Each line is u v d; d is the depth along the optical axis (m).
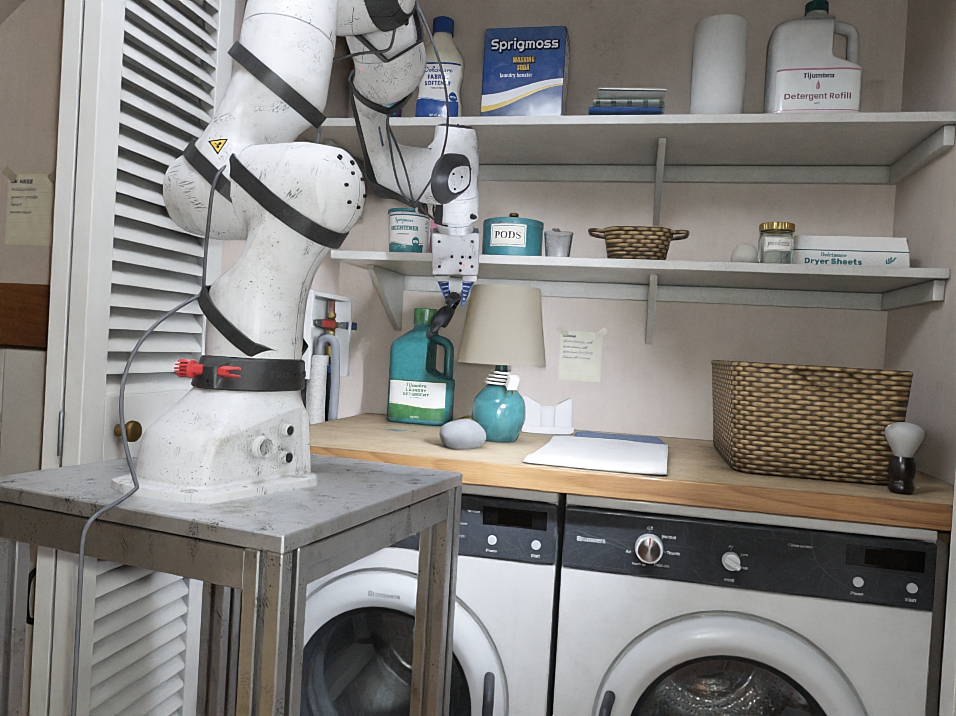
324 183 0.790
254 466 0.795
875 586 1.206
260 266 0.813
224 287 0.822
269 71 0.831
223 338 0.822
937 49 1.553
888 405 1.264
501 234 1.664
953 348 1.384
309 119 0.883
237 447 0.774
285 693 0.649
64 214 0.998
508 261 1.599
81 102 0.993
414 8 0.989
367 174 1.338
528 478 1.265
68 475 0.818
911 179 1.660
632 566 1.290
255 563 0.633
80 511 0.709
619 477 1.233
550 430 1.776
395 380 1.826
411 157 1.303
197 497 0.722
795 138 1.579
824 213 1.797
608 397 1.908
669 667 1.241
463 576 1.359
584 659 1.312
